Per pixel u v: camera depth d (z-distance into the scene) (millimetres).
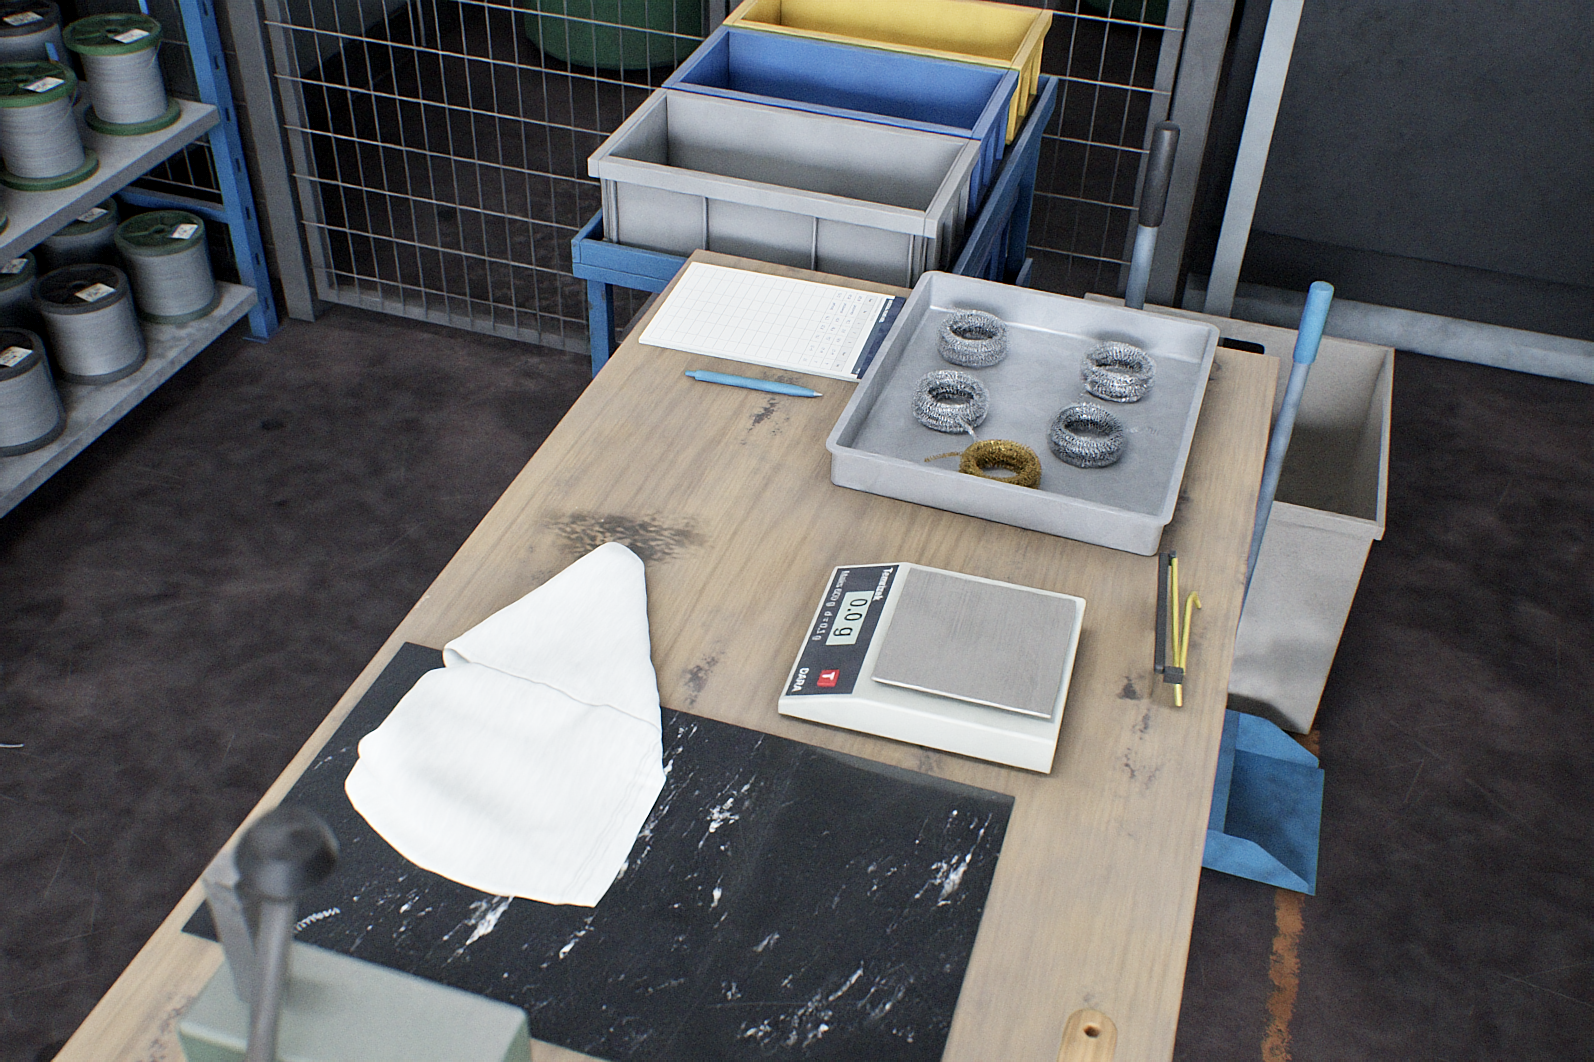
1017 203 2446
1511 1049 2040
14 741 2362
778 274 1756
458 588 1324
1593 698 2555
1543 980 2125
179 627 2566
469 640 1239
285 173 3097
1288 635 2360
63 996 2026
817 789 1159
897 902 1082
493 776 1146
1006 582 1355
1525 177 3007
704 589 1334
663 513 1413
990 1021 1014
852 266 1844
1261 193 3178
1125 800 1166
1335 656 2610
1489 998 2100
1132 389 1563
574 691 1204
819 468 1475
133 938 2097
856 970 1038
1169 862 1122
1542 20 2840
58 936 2096
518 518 1400
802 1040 995
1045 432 1529
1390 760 2430
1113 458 1479
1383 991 2101
